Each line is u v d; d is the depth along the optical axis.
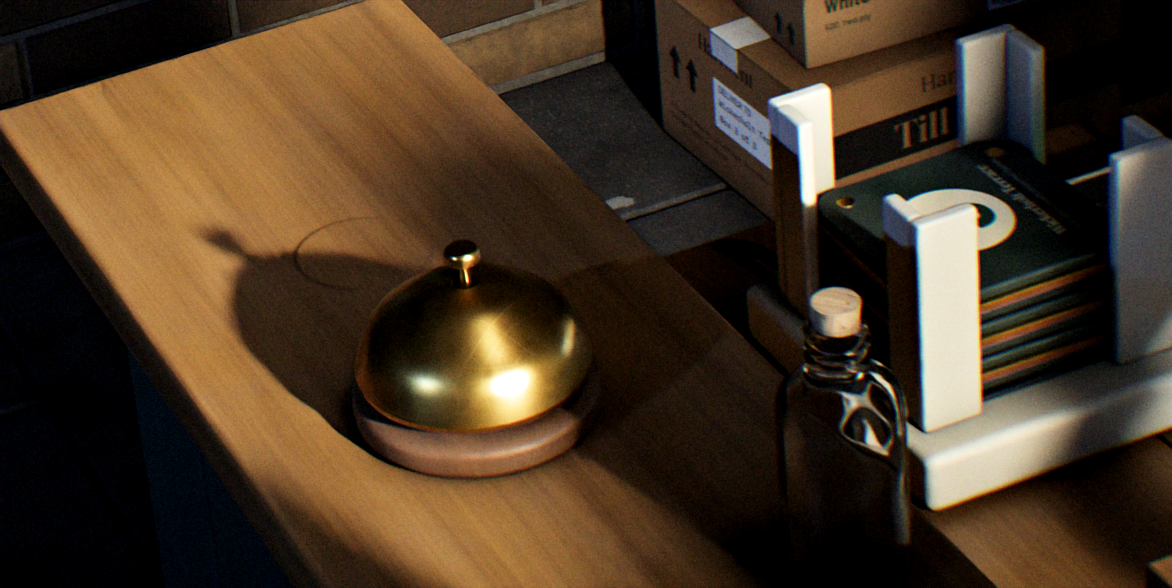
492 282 1.148
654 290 1.223
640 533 1.102
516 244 1.261
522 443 1.133
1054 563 1.336
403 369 1.136
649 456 1.137
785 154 1.419
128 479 3.083
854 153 3.232
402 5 1.435
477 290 1.144
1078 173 1.577
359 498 1.137
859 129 3.222
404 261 1.261
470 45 3.572
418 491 1.137
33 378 3.253
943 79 3.239
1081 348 1.393
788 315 1.454
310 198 1.308
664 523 1.105
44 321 3.329
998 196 1.420
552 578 1.088
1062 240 1.386
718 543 1.093
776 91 3.223
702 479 1.123
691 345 1.190
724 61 3.307
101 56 3.413
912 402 1.371
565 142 3.498
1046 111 3.307
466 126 1.341
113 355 3.261
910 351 1.360
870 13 3.219
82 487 3.080
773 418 1.147
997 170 1.437
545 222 1.272
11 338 3.314
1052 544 1.346
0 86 3.383
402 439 1.143
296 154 1.338
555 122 3.535
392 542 1.114
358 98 1.371
